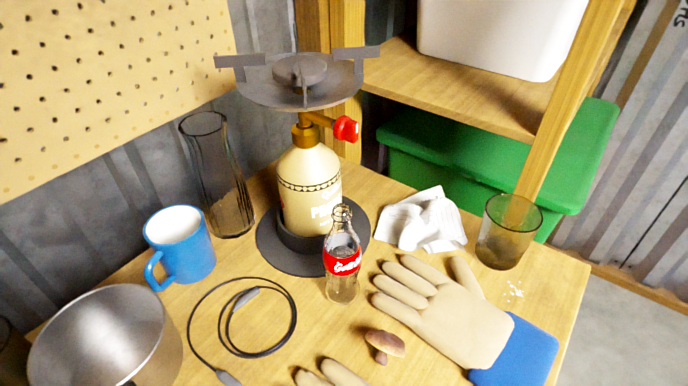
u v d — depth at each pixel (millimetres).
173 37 502
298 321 530
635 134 1364
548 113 618
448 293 534
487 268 595
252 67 490
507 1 735
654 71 1214
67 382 459
